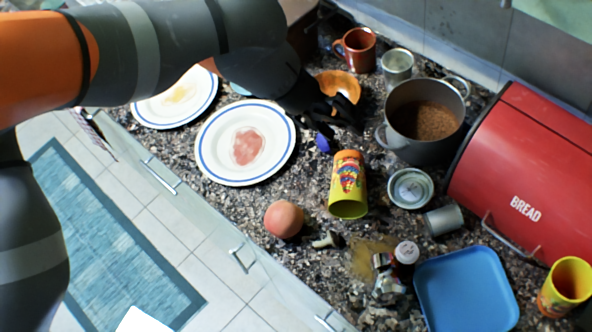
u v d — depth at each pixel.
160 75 0.648
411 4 1.114
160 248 2.126
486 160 0.951
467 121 1.151
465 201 1.019
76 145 2.524
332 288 1.003
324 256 1.042
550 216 0.884
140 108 1.331
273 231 1.031
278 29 0.744
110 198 2.305
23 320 0.507
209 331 1.899
